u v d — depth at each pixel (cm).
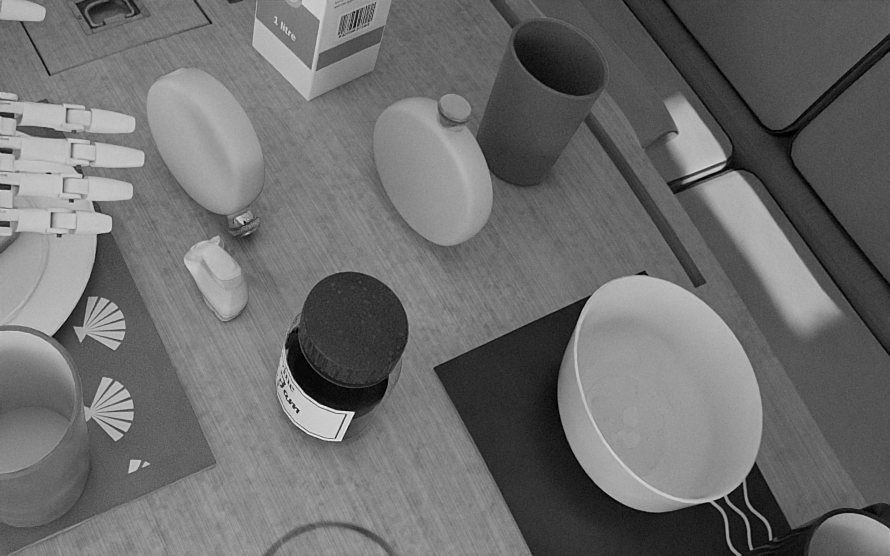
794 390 53.1
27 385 49.2
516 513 50.4
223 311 52.9
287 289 54.9
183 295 54.8
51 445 51.1
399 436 52.2
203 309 54.5
